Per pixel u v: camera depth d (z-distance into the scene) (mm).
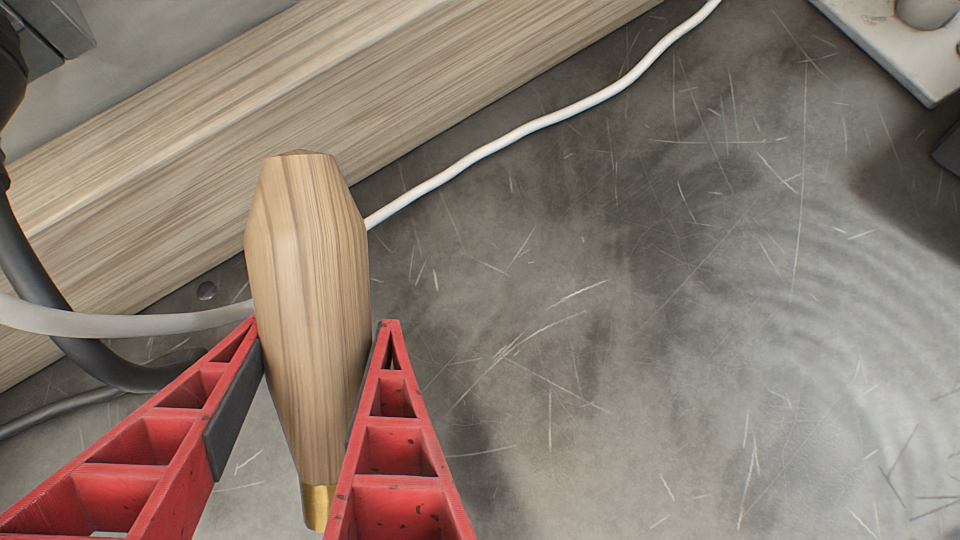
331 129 302
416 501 117
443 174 339
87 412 322
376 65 284
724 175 327
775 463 278
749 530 270
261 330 151
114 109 272
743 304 303
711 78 347
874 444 276
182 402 139
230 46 276
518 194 336
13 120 260
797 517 270
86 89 266
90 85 266
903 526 264
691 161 332
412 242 334
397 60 288
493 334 312
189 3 260
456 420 300
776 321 299
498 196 337
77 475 115
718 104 341
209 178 284
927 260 301
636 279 313
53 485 112
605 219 326
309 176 146
